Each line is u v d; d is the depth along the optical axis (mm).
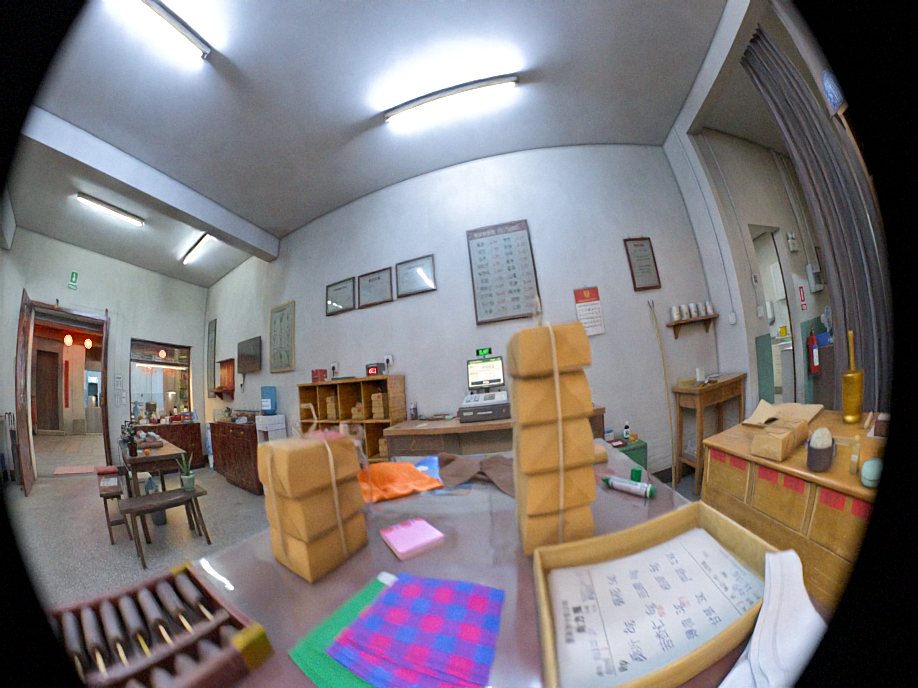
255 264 3580
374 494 521
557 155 2344
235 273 3785
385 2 963
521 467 288
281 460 259
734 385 1267
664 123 1629
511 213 2446
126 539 762
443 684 113
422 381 2559
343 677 114
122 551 615
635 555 189
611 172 2154
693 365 1765
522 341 301
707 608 74
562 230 2285
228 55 870
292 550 248
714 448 505
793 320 934
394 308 2716
